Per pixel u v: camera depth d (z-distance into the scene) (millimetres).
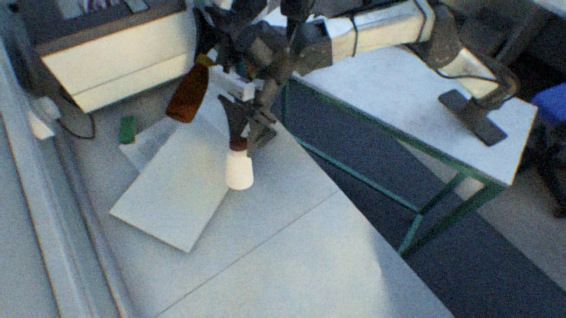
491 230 1635
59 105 875
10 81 602
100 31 710
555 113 1433
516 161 770
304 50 524
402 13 522
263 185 750
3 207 395
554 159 1746
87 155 786
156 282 624
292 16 912
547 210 1709
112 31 725
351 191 1743
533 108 870
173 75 912
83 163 773
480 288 1475
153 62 844
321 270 644
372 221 1648
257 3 658
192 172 744
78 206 653
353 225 699
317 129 1981
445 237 1609
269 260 653
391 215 1669
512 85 2247
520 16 2228
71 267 411
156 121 851
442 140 801
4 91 571
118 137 819
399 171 1822
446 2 2618
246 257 655
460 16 2609
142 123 846
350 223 702
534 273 1518
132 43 773
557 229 1650
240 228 690
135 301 605
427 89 902
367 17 532
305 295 617
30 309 335
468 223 1654
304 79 914
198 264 645
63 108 870
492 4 2339
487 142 788
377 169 1826
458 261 1542
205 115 866
